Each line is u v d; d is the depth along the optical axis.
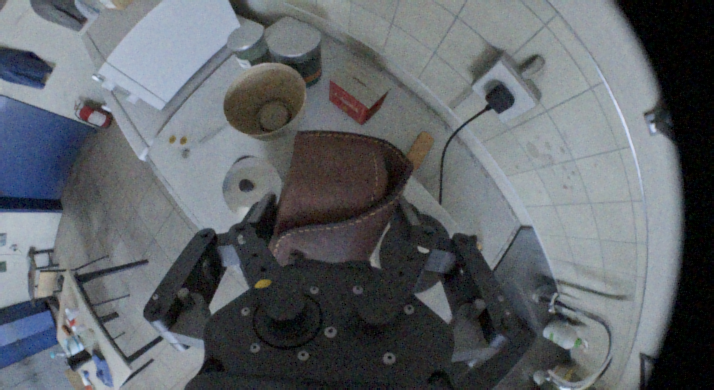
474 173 0.406
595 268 0.154
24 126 0.736
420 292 0.358
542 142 0.197
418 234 0.091
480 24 0.148
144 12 0.242
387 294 0.057
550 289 0.348
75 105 1.056
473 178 0.406
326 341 0.055
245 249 0.084
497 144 0.307
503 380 0.378
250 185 0.282
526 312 0.391
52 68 0.628
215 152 0.472
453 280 0.088
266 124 0.439
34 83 0.531
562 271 0.278
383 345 0.052
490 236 0.401
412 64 0.337
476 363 0.052
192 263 0.085
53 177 1.416
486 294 0.057
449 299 0.082
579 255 0.202
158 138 0.490
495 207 0.399
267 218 0.127
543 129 0.180
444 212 0.356
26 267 1.288
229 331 0.059
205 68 0.507
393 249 0.357
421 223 0.107
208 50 0.462
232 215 0.467
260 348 0.054
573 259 0.226
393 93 0.426
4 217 0.780
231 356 0.051
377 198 0.110
